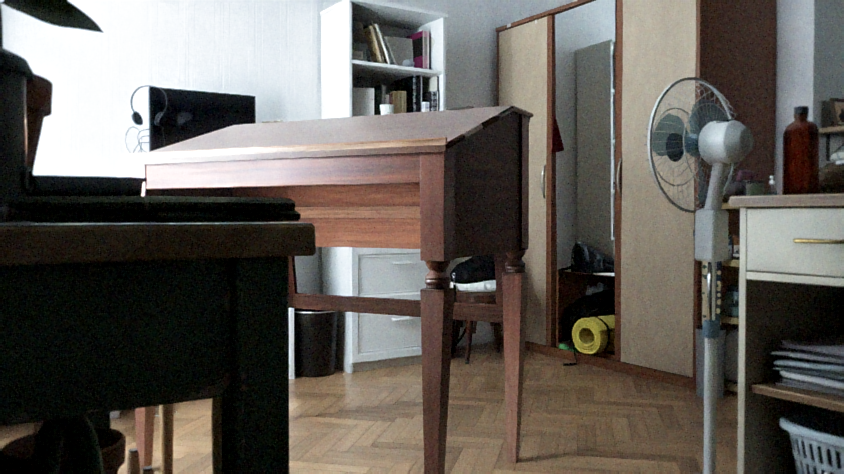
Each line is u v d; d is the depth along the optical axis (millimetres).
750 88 3572
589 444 2599
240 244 509
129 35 3496
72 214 538
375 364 3877
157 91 3367
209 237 497
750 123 3577
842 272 1551
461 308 2553
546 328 4250
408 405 3132
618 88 3770
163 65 3582
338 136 2141
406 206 2342
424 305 1847
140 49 3524
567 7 4061
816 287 1904
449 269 4513
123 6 3479
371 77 4137
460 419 2917
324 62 3970
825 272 1581
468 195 1972
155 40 3560
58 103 3339
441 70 4046
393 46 4122
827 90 3599
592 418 2931
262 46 3847
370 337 3814
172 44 3603
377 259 3827
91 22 1066
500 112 2148
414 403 3165
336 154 1943
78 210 539
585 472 2316
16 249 436
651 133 1964
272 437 540
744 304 1747
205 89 3693
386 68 3883
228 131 2583
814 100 3540
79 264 477
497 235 2168
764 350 1788
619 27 3759
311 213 2507
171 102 3401
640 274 3669
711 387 2015
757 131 3609
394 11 3912
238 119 3572
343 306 2774
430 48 4127
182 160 2187
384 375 3717
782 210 1661
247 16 3801
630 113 3709
